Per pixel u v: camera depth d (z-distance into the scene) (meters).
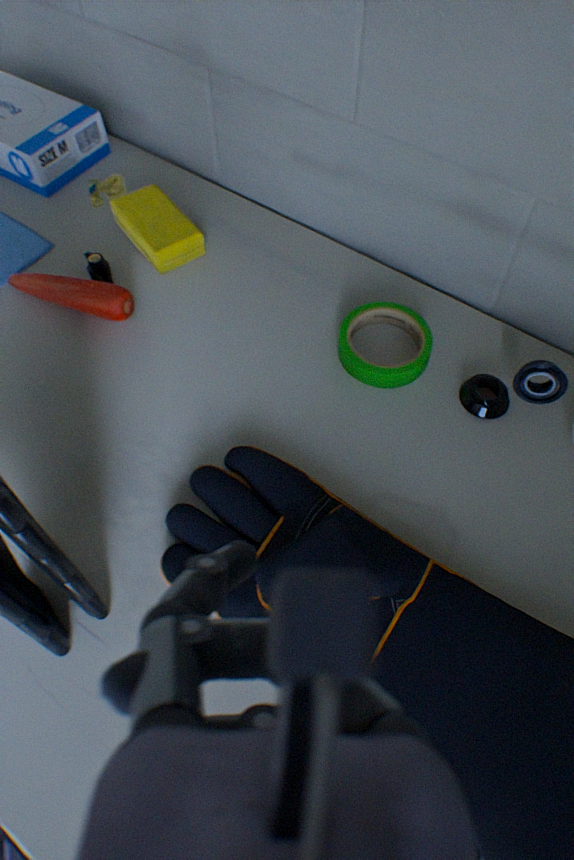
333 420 0.582
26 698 0.437
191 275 0.698
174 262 0.691
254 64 0.633
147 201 0.722
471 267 0.645
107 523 0.517
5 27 0.857
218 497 0.511
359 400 0.597
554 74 0.464
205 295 0.679
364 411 0.589
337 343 0.640
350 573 0.104
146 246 0.680
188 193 0.788
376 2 0.510
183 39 0.669
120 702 0.165
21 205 0.770
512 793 0.385
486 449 0.565
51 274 0.696
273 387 0.605
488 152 0.542
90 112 0.785
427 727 0.408
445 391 0.604
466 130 0.540
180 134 0.785
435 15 0.488
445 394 0.602
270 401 0.594
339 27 0.546
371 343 0.640
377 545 0.479
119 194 0.782
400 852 0.121
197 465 0.551
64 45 0.804
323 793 0.090
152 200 0.723
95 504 0.527
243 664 0.184
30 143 0.742
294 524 0.495
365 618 0.100
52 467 0.548
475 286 0.659
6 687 0.441
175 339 0.640
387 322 0.654
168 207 0.715
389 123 0.584
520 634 0.445
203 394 0.598
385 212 0.665
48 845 0.387
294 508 0.505
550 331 0.639
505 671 0.428
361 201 0.675
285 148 0.689
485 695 0.419
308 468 0.551
